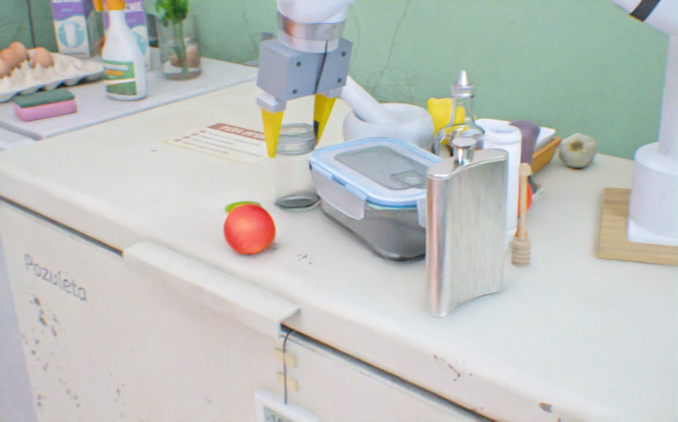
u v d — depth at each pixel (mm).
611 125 1381
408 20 1590
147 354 1149
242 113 1471
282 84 970
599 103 1384
